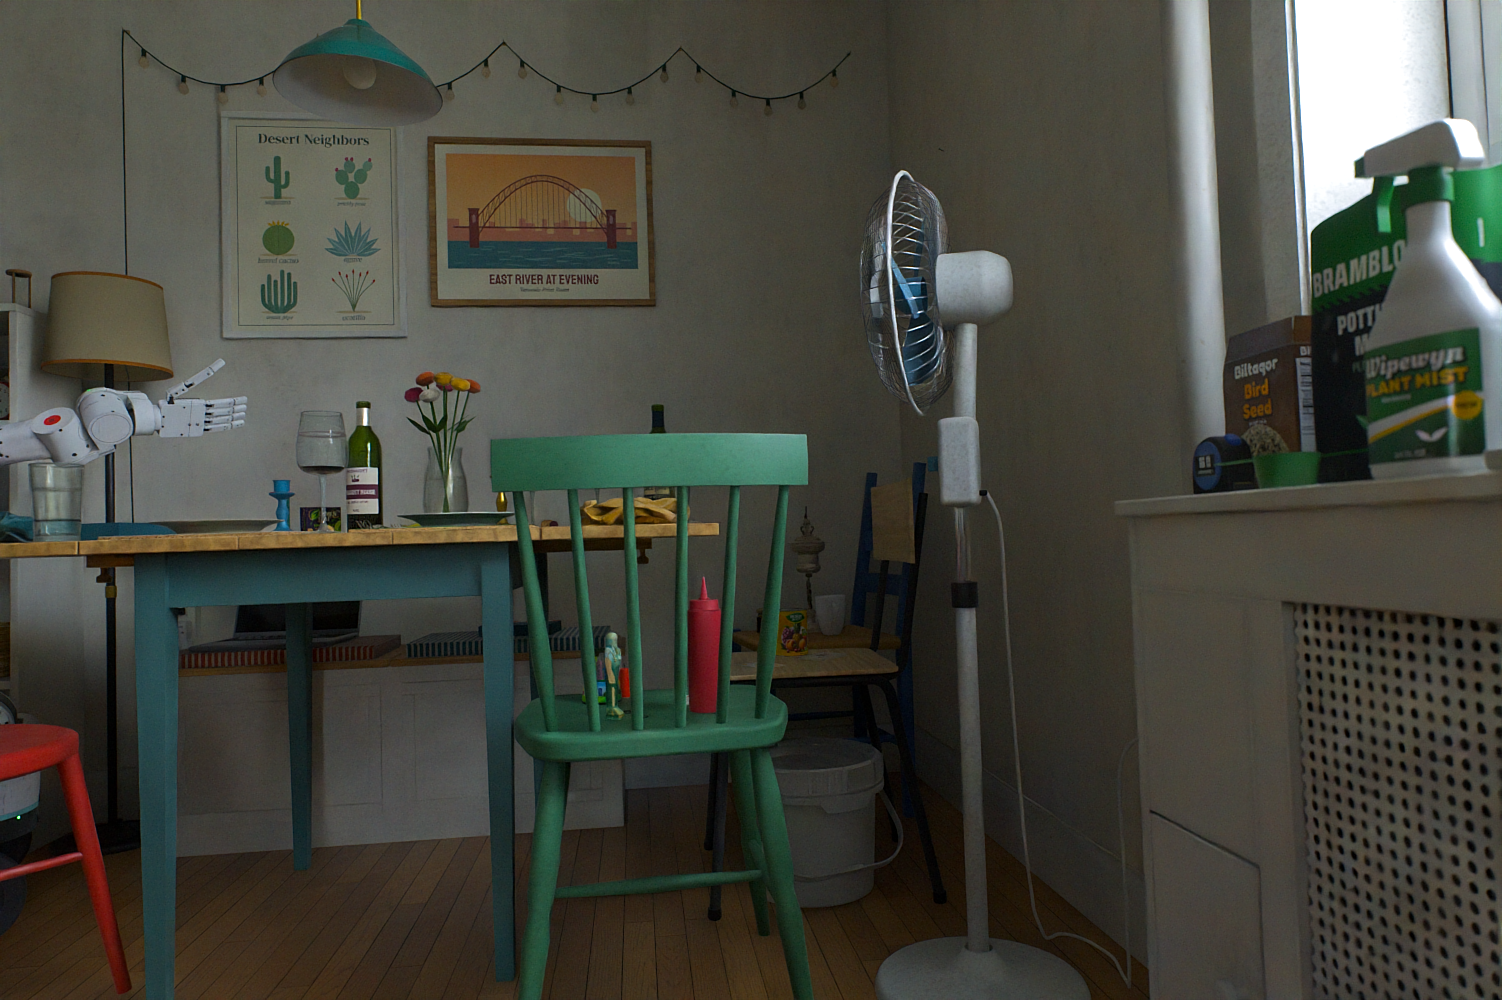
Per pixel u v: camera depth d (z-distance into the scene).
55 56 2.679
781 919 1.354
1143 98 1.511
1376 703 0.758
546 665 1.335
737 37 2.924
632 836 2.340
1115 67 1.594
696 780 2.809
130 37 2.706
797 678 1.876
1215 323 1.233
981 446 2.256
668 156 2.883
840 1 2.969
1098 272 1.671
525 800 2.392
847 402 2.921
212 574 1.558
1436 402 0.699
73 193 2.670
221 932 1.828
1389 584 0.726
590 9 2.872
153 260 2.689
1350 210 0.909
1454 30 1.177
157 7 2.718
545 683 1.340
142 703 1.526
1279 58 1.181
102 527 1.729
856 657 2.066
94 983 1.626
